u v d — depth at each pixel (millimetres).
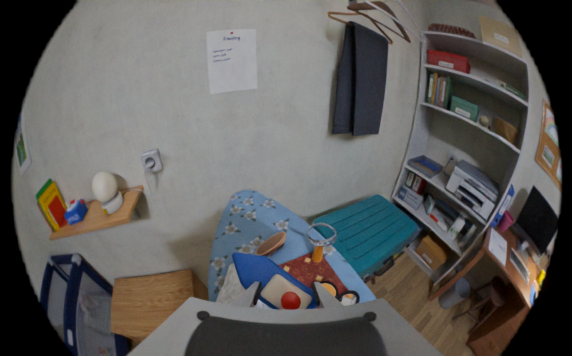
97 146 351
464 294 601
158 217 614
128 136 414
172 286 695
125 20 181
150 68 346
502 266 270
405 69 751
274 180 780
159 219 621
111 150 394
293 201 899
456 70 538
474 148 770
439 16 508
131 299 534
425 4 476
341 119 674
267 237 500
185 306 57
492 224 520
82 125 274
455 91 786
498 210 479
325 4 427
